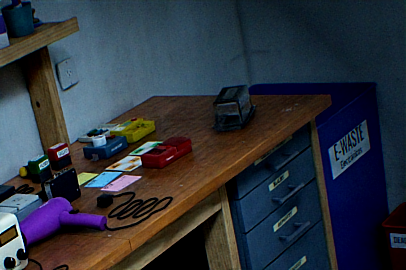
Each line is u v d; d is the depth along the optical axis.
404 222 4.295
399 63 4.103
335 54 4.242
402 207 4.277
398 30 4.049
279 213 3.508
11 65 3.454
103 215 3.023
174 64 4.111
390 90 4.171
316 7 4.205
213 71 4.310
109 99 3.835
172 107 3.830
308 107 3.514
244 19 4.412
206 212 3.181
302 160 3.596
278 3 4.292
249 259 3.398
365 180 4.152
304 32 4.280
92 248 2.826
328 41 4.236
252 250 3.400
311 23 4.246
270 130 3.385
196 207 3.140
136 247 2.857
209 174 3.143
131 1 3.888
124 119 3.819
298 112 3.489
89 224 2.901
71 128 3.694
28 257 2.861
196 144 3.410
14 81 3.469
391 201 4.371
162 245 3.029
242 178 3.326
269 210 3.460
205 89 4.277
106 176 3.305
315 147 3.644
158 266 3.631
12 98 3.468
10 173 3.487
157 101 3.938
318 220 3.708
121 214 2.990
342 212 4.030
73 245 2.871
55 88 3.482
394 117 4.209
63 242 2.904
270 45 4.393
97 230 2.931
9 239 2.705
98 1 3.751
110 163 3.416
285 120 3.443
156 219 2.917
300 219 3.614
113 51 3.832
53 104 3.481
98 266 2.744
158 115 3.778
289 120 3.434
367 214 4.191
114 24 3.825
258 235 3.421
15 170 3.503
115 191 3.173
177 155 3.310
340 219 4.023
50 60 3.456
